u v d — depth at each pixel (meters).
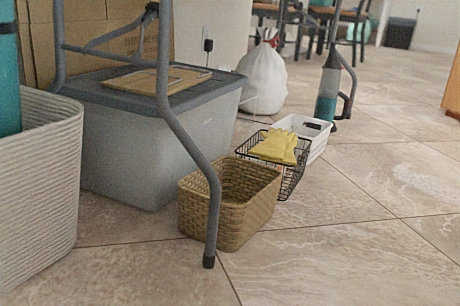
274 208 1.247
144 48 1.680
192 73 1.453
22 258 0.883
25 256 0.889
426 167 1.748
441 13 5.408
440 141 2.085
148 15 1.072
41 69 1.267
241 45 2.569
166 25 0.884
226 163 1.304
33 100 1.065
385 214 1.343
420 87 3.291
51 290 0.898
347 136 2.025
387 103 2.710
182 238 1.119
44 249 0.934
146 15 1.070
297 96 2.664
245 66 2.155
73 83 1.237
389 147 1.934
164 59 0.908
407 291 1.002
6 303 0.853
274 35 2.347
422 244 1.199
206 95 1.242
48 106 1.046
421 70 4.064
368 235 1.217
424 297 0.988
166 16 0.877
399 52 5.193
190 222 1.101
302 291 0.968
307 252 1.112
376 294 0.982
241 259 1.058
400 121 2.350
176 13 1.888
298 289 0.973
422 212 1.378
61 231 0.965
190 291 0.934
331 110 2.030
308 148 1.494
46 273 0.945
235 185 1.318
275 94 2.127
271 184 1.144
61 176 0.909
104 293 0.904
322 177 1.560
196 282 0.964
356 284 1.009
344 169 1.649
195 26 2.055
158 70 0.918
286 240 1.155
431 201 1.459
